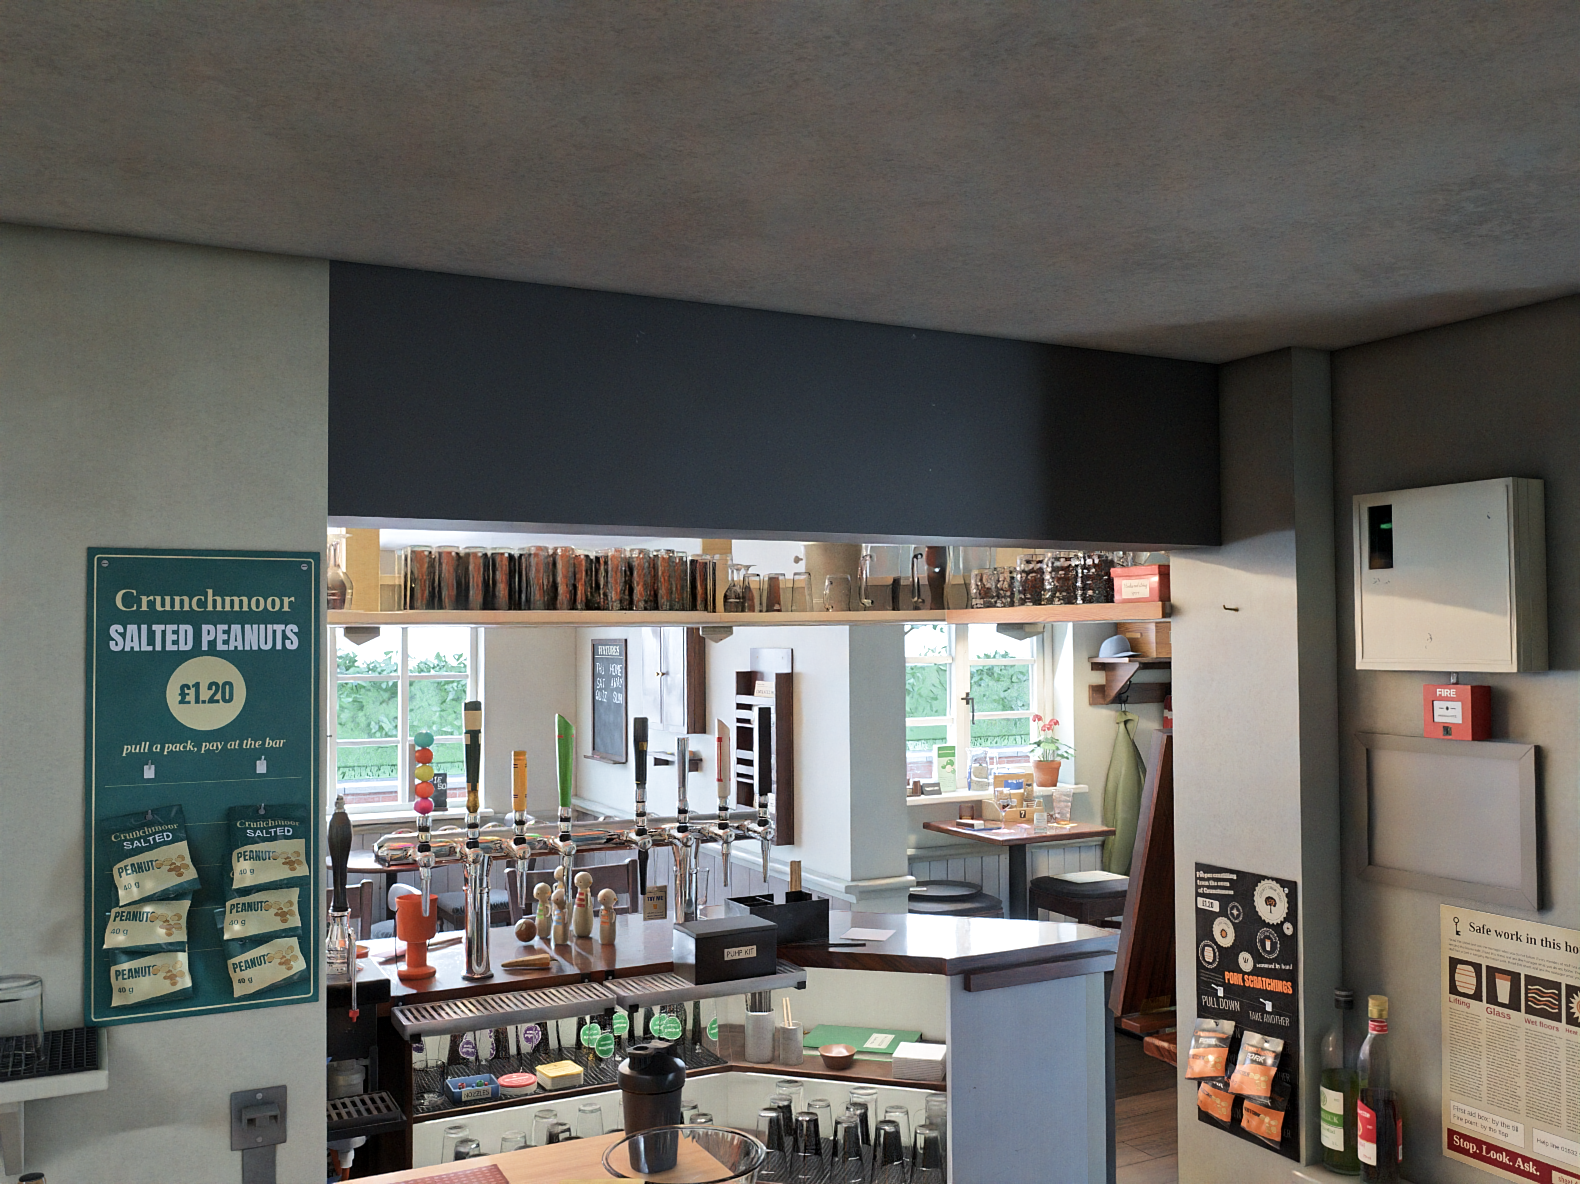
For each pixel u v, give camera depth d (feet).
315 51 3.910
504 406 6.401
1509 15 3.722
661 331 6.785
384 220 5.499
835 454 7.226
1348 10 3.694
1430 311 7.161
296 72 4.054
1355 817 7.915
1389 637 7.462
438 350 6.265
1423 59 4.011
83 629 5.549
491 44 3.879
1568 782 6.810
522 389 6.445
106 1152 5.520
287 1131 5.847
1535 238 5.838
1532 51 3.953
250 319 5.889
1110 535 8.081
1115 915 19.365
